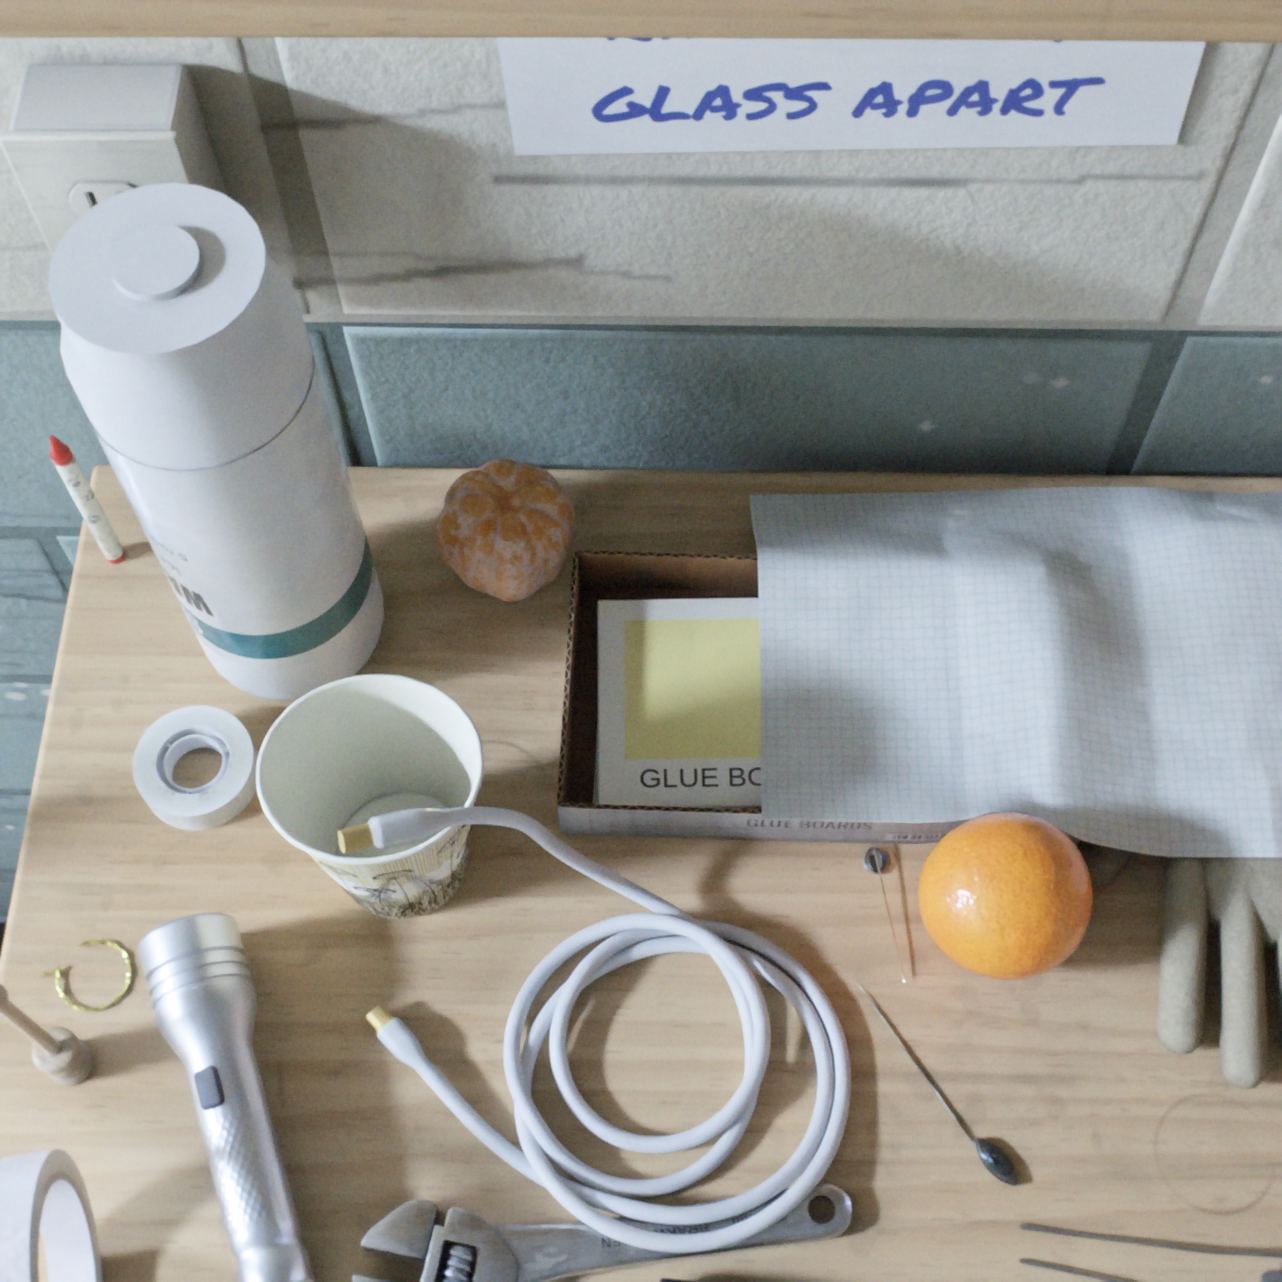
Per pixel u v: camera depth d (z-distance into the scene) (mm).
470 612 916
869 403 925
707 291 848
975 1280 765
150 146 703
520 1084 791
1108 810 829
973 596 878
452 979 829
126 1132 799
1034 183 778
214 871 854
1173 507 923
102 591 925
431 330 880
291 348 685
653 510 942
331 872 782
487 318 872
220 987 787
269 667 846
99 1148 795
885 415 934
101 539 909
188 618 842
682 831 849
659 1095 803
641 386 915
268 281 665
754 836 851
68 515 1039
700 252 823
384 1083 807
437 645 908
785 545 896
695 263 830
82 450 979
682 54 714
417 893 806
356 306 864
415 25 410
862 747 859
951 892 782
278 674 853
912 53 710
